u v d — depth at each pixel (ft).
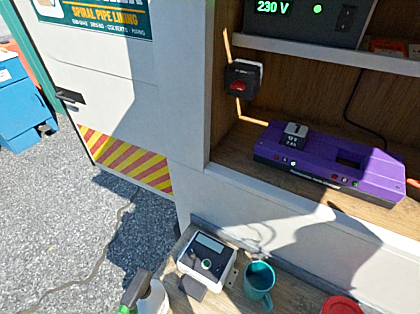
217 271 2.221
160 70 1.757
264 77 2.613
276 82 2.579
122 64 2.775
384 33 1.886
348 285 2.098
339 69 2.199
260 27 1.765
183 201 2.701
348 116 2.417
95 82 3.253
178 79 1.719
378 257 1.709
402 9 1.753
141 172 4.252
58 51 3.190
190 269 2.276
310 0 1.517
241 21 1.917
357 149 1.977
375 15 1.848
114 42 2.622
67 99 3.593
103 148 4.369
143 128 3.393
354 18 1.462
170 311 2.193
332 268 2.064
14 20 7.466
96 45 2.782
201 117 1.808
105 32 2.589
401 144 2.326
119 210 6.384
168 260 2.536
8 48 8.792
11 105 7.404
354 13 1.440
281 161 2.004
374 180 1.730
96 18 2.527
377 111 2.254
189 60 1.586
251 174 2.062
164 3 1.453
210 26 1.454
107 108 3.507
